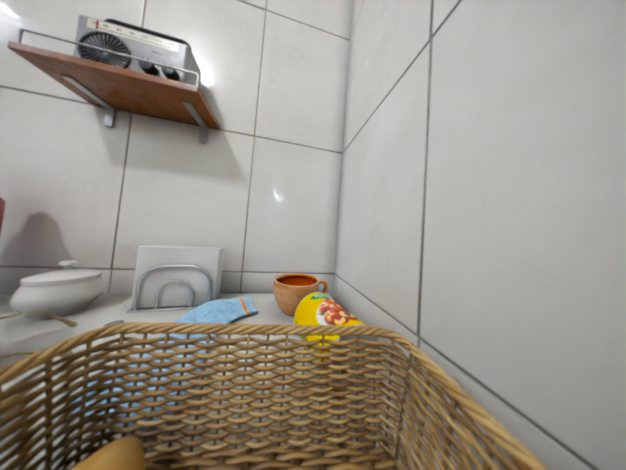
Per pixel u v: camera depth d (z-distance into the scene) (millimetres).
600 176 86
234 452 112
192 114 363
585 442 84
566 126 98
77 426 100
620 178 81
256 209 433
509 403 112
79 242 350
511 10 128
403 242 220
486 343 126
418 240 196
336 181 486
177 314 289
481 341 129
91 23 297
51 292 243
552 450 94
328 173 481
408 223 214
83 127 358
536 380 101
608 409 79
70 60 265
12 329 221
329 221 478
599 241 85
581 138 93
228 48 429
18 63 336
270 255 437
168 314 287
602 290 83
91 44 295
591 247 87
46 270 337
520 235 113
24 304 230
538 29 113
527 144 113
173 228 390
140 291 294
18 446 80
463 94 158
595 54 90
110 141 368
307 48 477
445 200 167
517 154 118
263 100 445
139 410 111
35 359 85
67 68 276
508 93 125
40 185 339
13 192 329
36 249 335
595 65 90
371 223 302
